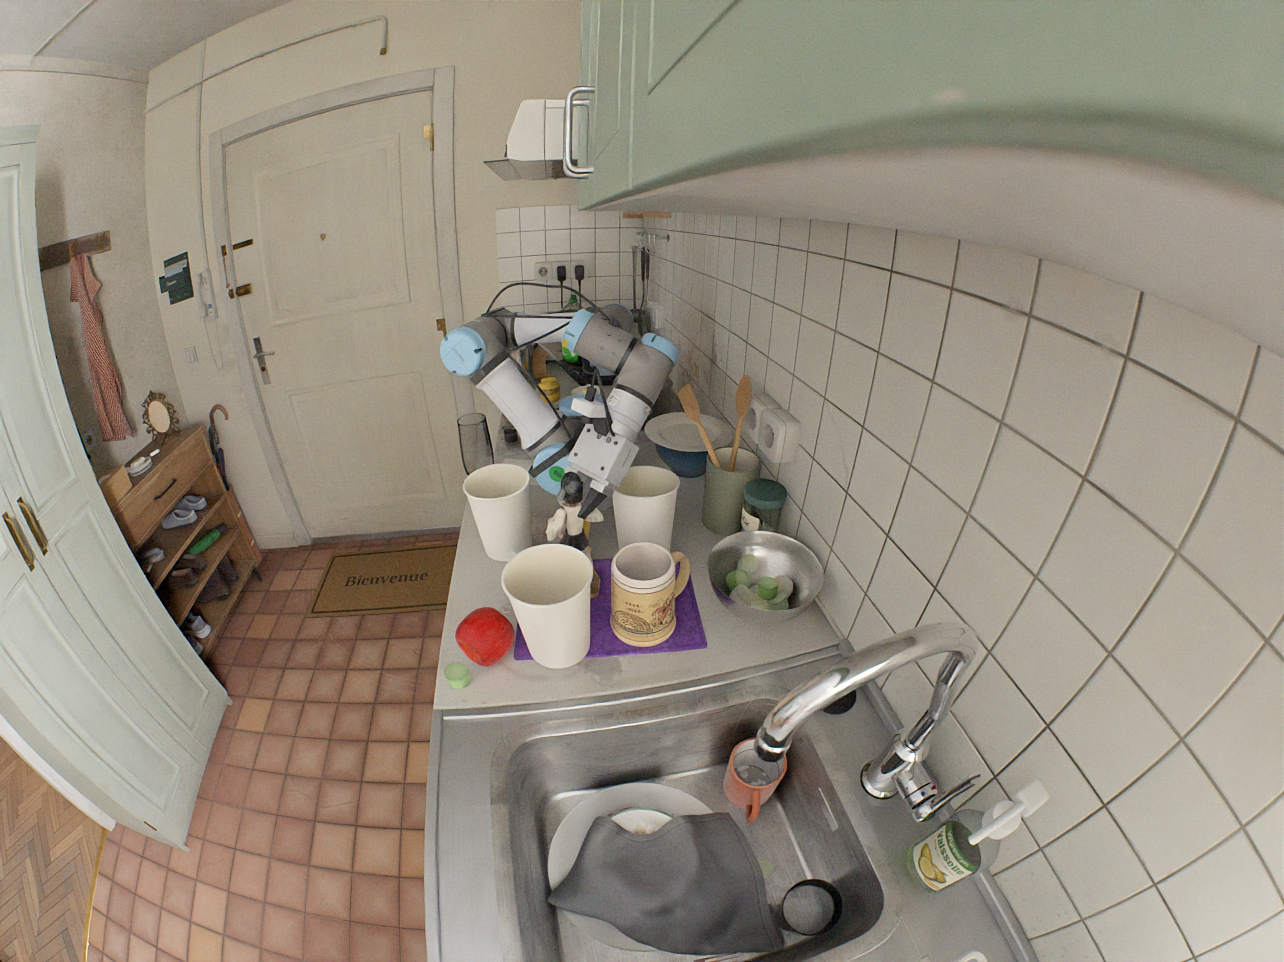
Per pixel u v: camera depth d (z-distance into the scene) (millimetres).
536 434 716
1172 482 186
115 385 910
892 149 83
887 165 90
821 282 614
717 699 559
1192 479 170
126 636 701
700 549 819
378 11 992
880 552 549
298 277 1453
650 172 227
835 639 638
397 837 951
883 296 490
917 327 443
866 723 516
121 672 637
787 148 100
